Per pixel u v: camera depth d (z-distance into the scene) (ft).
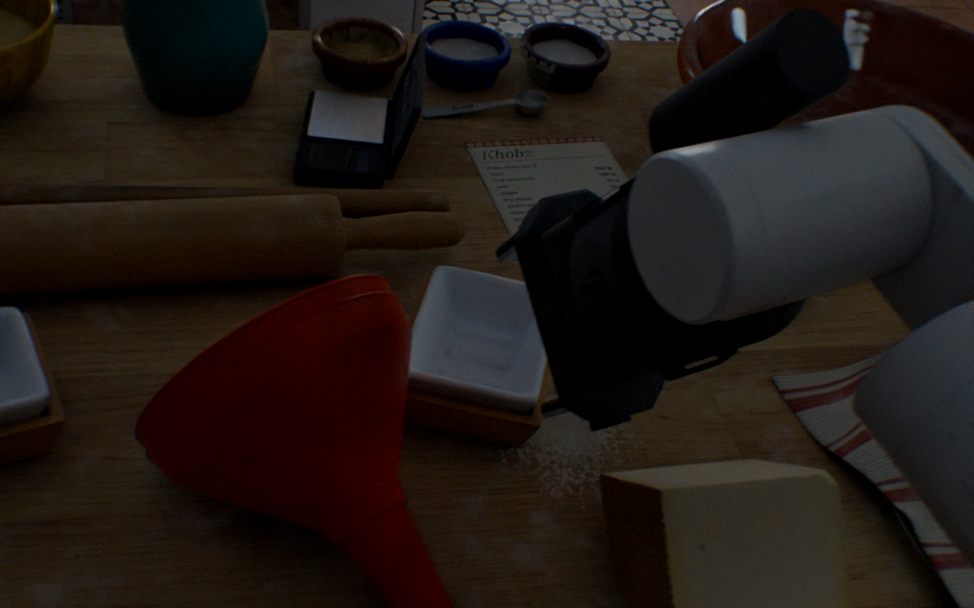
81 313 2.654
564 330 2.047
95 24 6.945
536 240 2.066
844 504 2.544
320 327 2.017
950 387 1.311
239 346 1.981
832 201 1.457
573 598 2.256
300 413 2.009
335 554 2.255
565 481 2.477
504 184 3.275
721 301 1.431
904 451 1.354
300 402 2.004
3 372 2.371
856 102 3.853
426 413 2.475
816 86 1.489
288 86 3.510
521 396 2.420
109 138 3.180
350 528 2.089
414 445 2.496
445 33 3.724
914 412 1.333
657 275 1.535
